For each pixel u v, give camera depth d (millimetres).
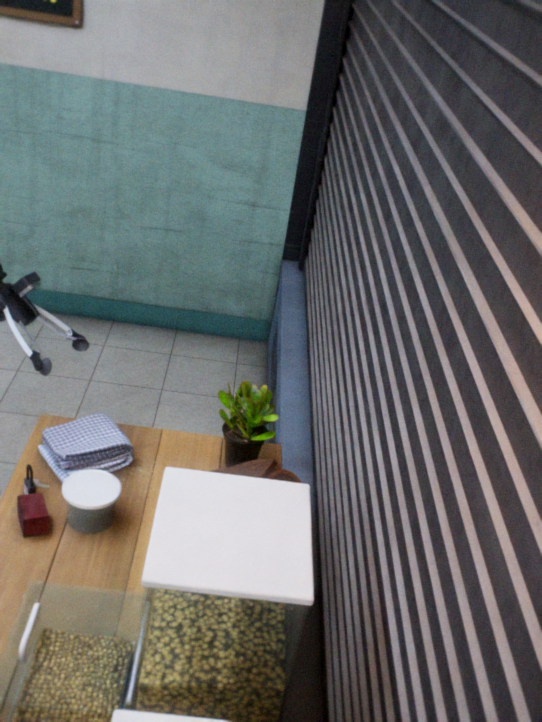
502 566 855
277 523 1209
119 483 1736
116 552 1680
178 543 1142
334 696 1662
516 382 856
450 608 1002
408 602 1190
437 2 1531
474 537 935
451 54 1394
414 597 1122
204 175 3525
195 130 3428
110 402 3296
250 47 3263
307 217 3546
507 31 1091
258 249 3695
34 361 1780
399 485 1326
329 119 3309
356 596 1553
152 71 3312
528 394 834
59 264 3741
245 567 1122
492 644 853
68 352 3576
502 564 856
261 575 1113
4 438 2997
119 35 3244
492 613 838
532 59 972
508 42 1078
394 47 2026
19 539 1670
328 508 2069
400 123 1784
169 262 3731
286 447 2477
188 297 3820
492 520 865
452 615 991
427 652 1038
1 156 3491
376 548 1459
